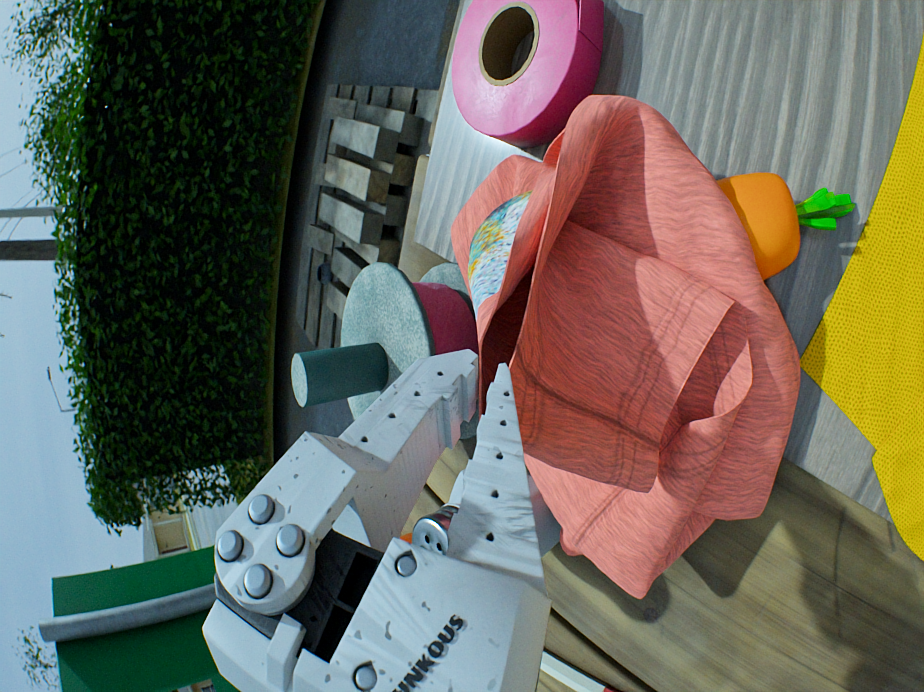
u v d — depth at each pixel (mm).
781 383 144
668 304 149
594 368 165
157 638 445
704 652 184
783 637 154
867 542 129
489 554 78
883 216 126
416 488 109
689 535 168
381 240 1396
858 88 128
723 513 157
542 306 168
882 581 119
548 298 176
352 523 88
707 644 183
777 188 137
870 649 116
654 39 198
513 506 87
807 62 145
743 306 141
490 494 90
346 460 82
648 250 160
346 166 1382
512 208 202
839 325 144
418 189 332
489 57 246
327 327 1873
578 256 176
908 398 118
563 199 153
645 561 158
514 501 89
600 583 232
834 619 135
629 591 166
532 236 153
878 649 112
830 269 147
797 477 158
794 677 145
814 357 152
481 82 241
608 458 139
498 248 186
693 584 192
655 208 153
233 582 57
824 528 146
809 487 154
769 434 149
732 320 143
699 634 187
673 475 151
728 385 152
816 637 140
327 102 1876
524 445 130
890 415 124
